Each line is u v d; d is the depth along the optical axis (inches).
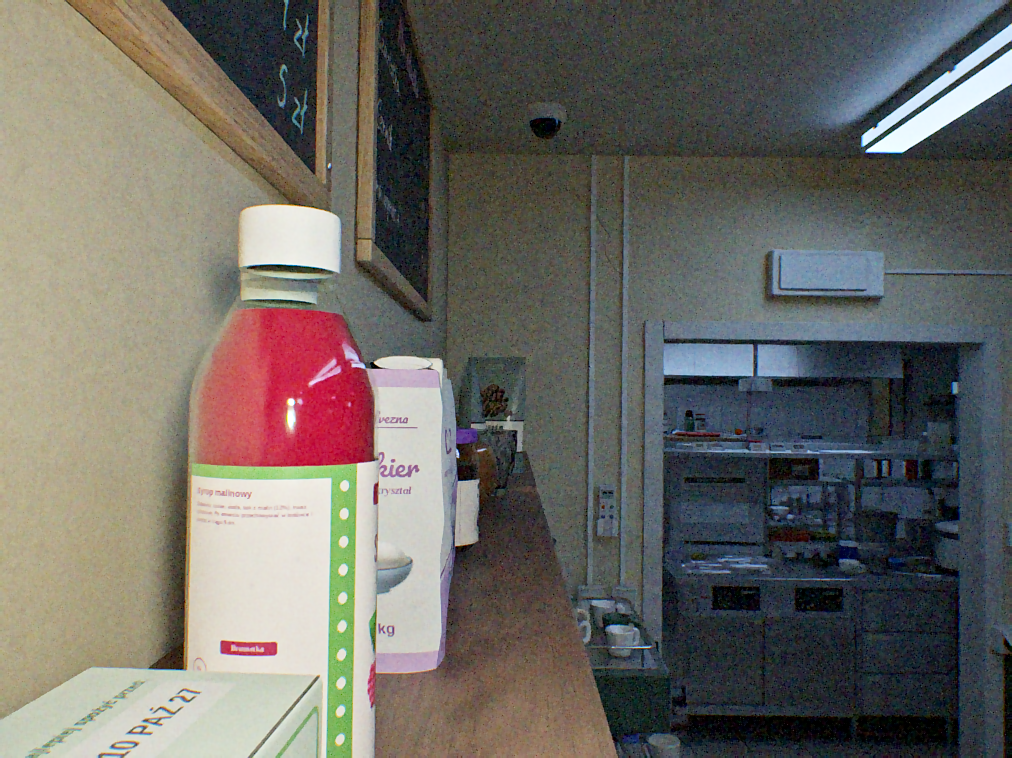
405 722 14.27
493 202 95.24
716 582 167.15
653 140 89.53
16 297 12.46
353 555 9.75
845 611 168.50
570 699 15.47
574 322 94.85
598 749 13.28
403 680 16.39
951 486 193.64
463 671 16.98
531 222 95.17
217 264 20.94
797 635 168.51
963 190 95.08
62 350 13.76
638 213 95.15
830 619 168.57
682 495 191.83
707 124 84.12
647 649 61.31
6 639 12.33
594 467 94.42
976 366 95.61
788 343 97.23
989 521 93.67
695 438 194.70
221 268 21.23
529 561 28.55
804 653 168.41
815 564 177.56
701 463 192.11
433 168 68.93
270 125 22.58
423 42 65.58
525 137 89.08
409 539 16.87
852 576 170.00
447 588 18.10
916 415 275.87
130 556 16.33
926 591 168.34
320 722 8.19
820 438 275.68
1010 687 93.61
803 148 91.65
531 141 90.44
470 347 94.82
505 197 95.25
